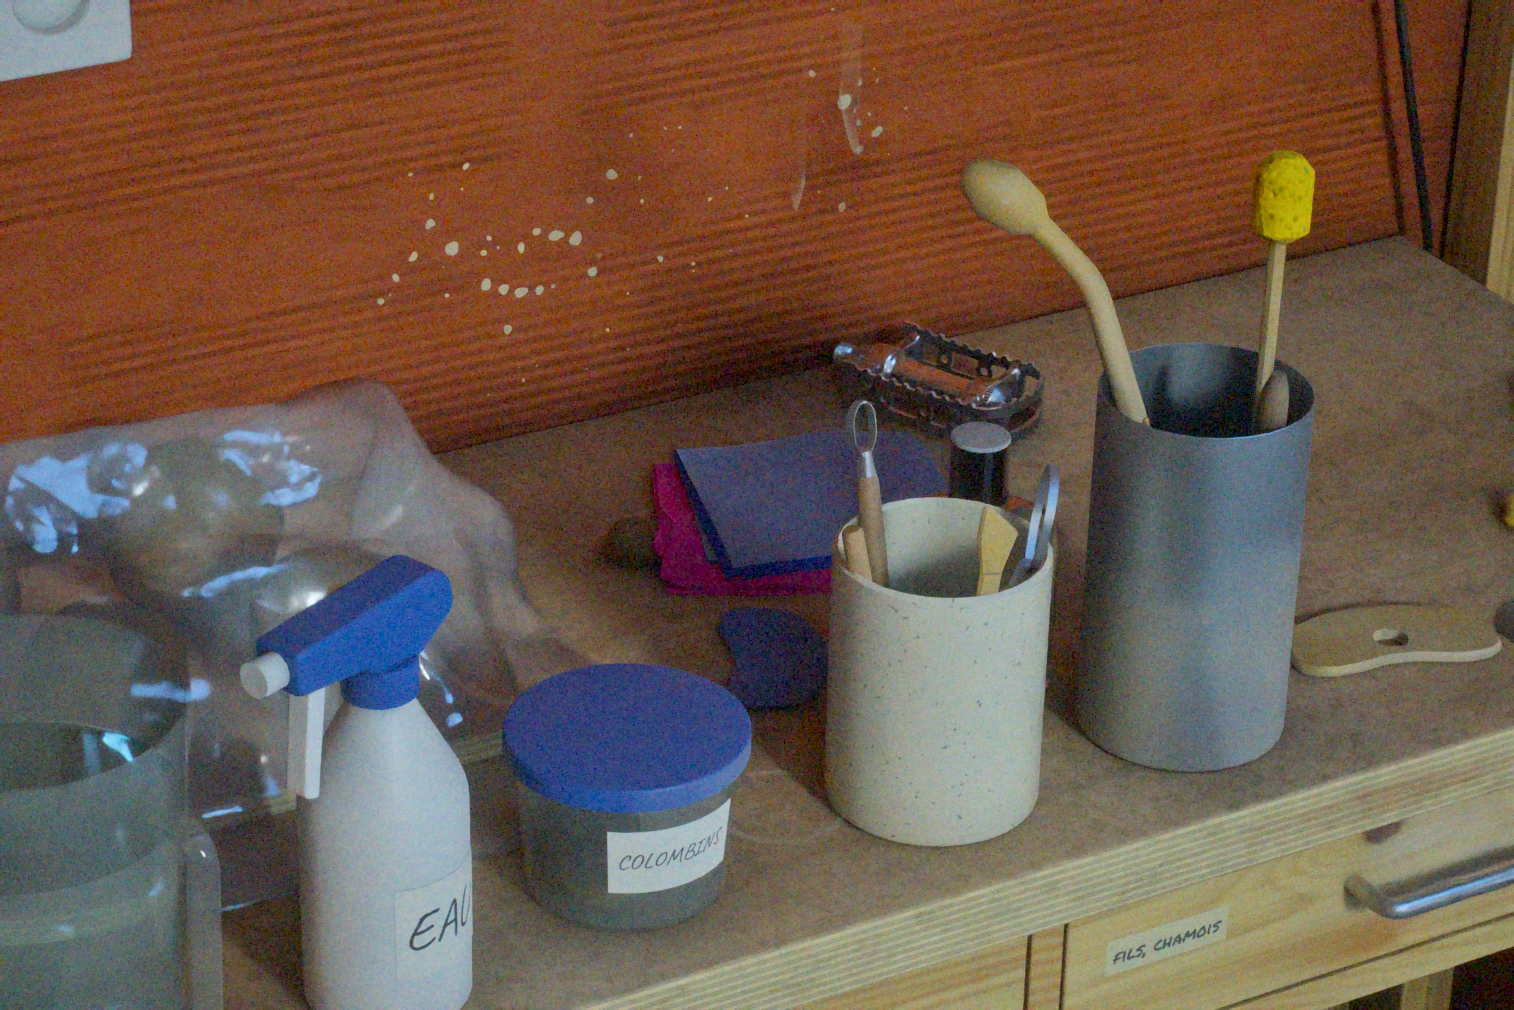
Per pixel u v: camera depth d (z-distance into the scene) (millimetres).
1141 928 1883
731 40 2118
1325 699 1922
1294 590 1846
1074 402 2204
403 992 1648
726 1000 1721
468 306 2107
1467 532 2078
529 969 1706
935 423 2156
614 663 1778
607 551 2024
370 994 1647
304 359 2071
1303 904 1934
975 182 1775
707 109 2129
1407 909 1919
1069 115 2255
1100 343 1814
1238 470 1782
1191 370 1867
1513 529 2082
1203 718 1843
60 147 1947
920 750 1772
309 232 2038
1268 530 1806
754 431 2164
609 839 1701
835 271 2220
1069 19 2226
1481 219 2402
